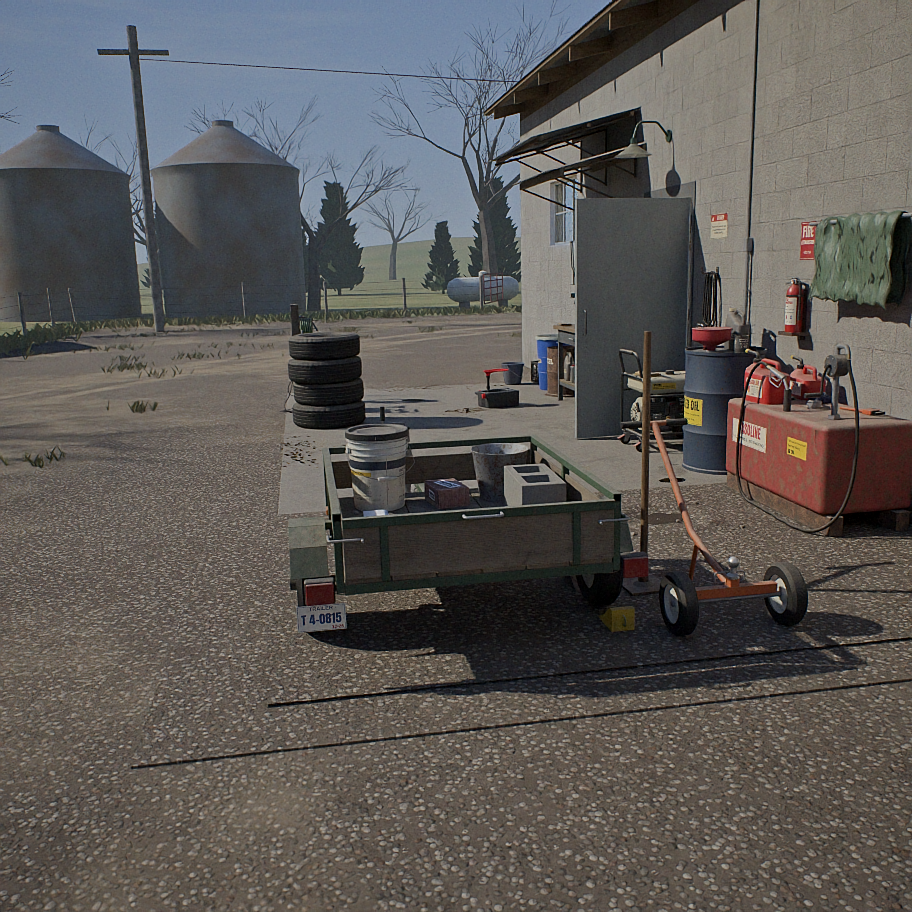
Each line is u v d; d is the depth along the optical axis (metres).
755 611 3.858
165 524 5.552
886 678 3.238
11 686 3.394
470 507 4.148
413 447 4.415
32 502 6.197
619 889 2.199
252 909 2.166
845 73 5.431
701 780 2.651
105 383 13.082
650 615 3.849
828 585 4.141
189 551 4.994
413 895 2.199
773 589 3.669
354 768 2.768
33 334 21.814
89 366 15.683
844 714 3.010
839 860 2.282
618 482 6.239
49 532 5.449
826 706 3.067
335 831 2.459
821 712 3.027
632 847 2.356
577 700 3.141
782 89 6.131
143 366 15.412
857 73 5.320
